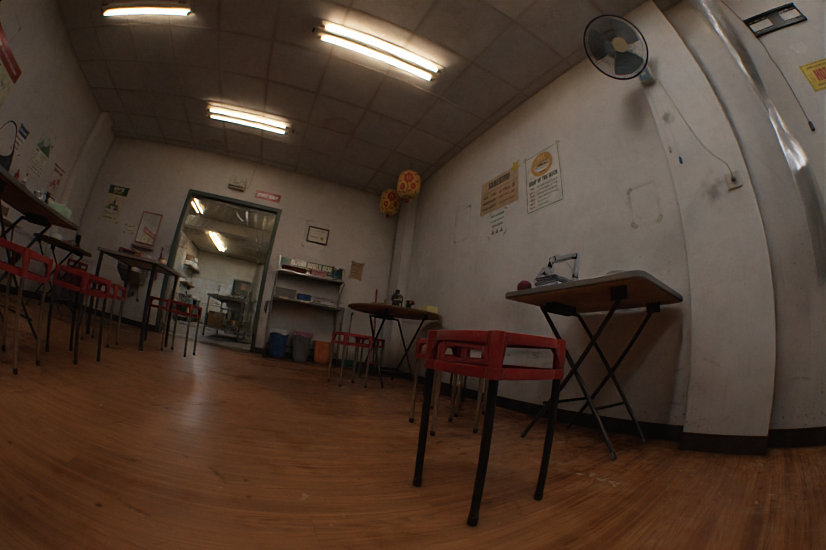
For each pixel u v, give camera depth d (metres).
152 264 1.977
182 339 3.341
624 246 1.619
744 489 0.403
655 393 1.257
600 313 1.705
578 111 2.057
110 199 3.026
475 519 0.563
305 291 4.458
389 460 0.968
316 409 1.545
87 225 2.787
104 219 2.964
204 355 2.534
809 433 0.395
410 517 0.590
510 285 2.521
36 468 0.161
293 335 4.055
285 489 0.616
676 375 1.174
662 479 0.681
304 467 0.780
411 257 4.486
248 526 0.414
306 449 0.933
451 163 3.925
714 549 0.244
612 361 1.556
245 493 0.536
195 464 0.578
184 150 3.709
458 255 3.350
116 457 0.412
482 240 3.001
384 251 5.152
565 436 1.391
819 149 0.426
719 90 0.964
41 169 1.470
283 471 0.716
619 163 1.696
